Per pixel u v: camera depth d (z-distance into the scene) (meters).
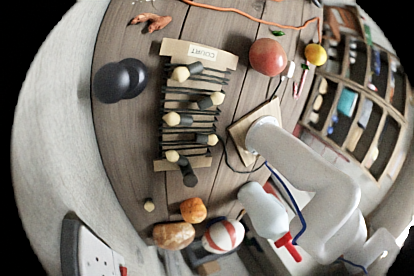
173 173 0.314
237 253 1.944
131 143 0.220
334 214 0.135
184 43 0.143
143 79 0.155
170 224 0.417
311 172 0.194
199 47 0.156
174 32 0.136
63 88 0.053
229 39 0.177
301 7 0.128
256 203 0.422
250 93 0.272
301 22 0.171
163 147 0.239
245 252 1.978
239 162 0.403
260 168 0.486
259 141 0.308
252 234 1.728
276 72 0.188
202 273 1.336
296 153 0.228
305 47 0.233
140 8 0.077
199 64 0.148
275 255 1.229
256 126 0.313
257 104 0.299
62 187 0.065
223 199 0.503
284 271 1.039
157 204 0.356
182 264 0.963
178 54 0.152
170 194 0.354
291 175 0.232
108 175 0.228
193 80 0.189
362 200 1.033
